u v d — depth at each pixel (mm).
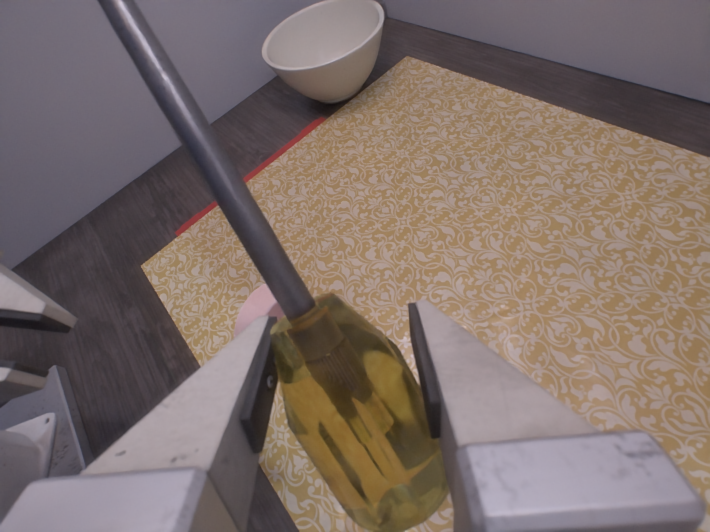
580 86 421
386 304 337
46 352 411
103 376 374
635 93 396
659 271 292
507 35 476
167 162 550
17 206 473
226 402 71
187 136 79
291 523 265
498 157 395
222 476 63
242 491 70
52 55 418
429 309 93
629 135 368
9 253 496
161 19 465
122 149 516
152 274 432
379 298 342
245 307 289
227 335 362
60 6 401
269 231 85
